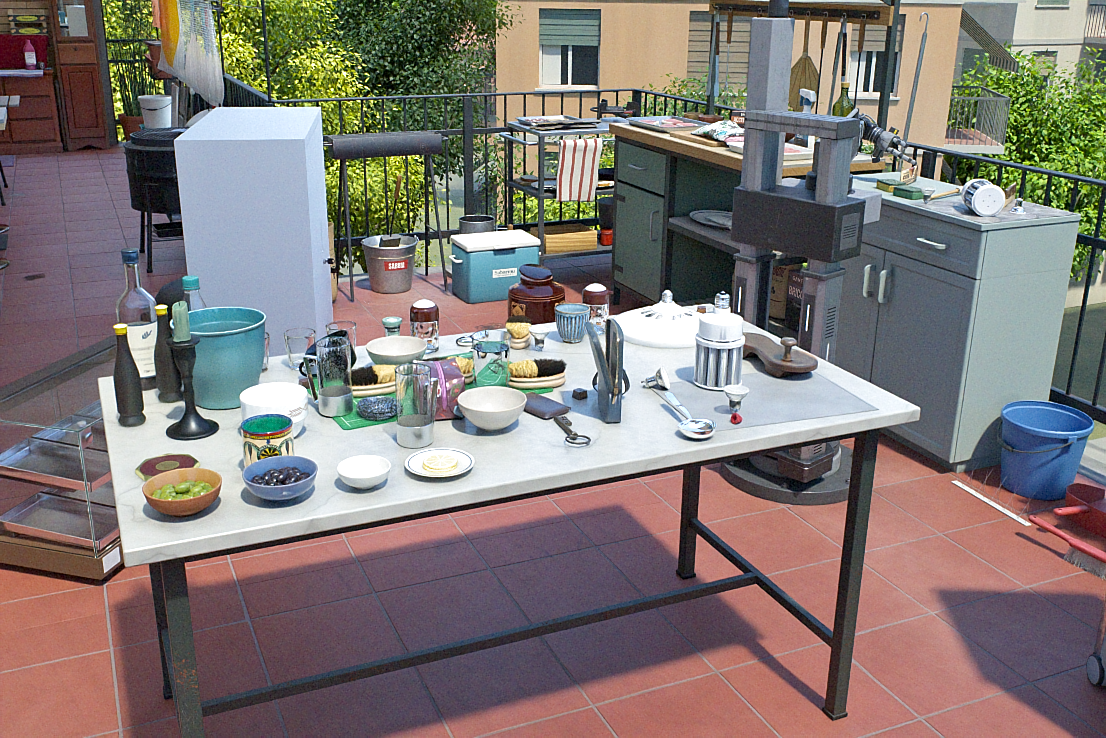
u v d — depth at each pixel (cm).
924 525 333.7
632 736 239.6
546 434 204.2
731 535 326.4
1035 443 343.8
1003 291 349.8
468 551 315.7
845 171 315.1
